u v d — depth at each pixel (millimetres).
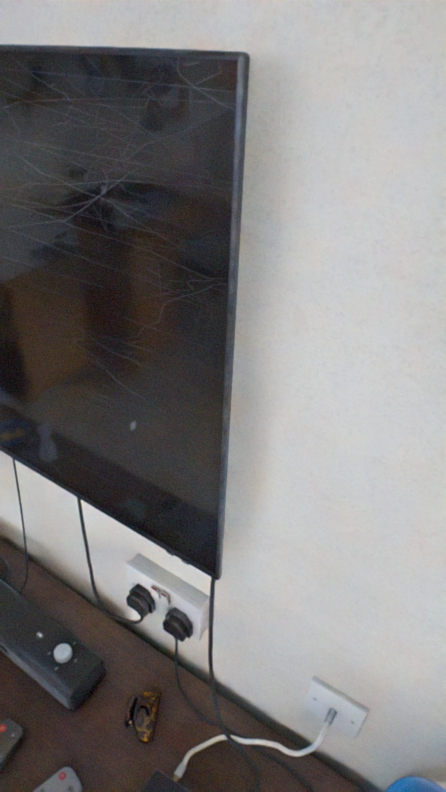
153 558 843
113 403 594
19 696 879
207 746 827
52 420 691
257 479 611
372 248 408
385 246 401
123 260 479
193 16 399
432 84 333
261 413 558
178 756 813
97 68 397
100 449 656
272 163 421
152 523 670
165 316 482
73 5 453
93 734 835
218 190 389
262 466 596
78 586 1086
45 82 432
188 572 801
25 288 586
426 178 362
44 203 503
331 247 426
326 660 706
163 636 965
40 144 469
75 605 1030
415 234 384
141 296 488
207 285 437
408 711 658
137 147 411
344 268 429
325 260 435
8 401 737
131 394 567
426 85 335
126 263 478
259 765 806
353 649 661
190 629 806
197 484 576
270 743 775
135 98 391
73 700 841
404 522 517
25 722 844
